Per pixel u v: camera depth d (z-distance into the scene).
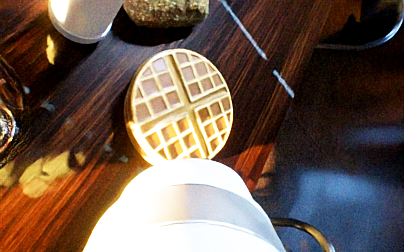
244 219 0.070
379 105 3.443
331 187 2.428
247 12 0.494
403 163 3.875
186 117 0.338
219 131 0.373
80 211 0.282
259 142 0.483
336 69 2.718
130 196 0.082
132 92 0.293
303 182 2.138
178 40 0.386
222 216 0.067
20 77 0.259
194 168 0.120
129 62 0.334
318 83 2.447
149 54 0.353
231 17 0.464
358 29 2.931
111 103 0.314
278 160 1.951
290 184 2.021
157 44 0.363
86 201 0.287
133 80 0.300
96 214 0.292
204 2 0.348
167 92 0.322
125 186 0.316
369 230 2.885
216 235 0.059
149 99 0.306
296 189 2.066
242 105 0.462
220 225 0.064
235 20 0.471
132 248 0.056
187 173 0.115
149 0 0.299
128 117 0.301
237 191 0.087
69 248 0.272
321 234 0.587
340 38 2.850
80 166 0.286
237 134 0.448
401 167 3.799
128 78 0.331
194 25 0.408
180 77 0.338
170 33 0.378
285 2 0.582
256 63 0.498
